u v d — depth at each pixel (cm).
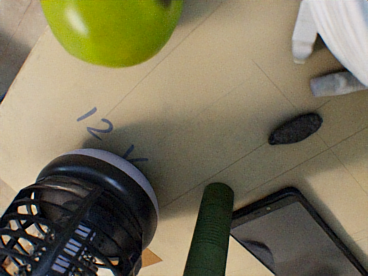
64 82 19.2
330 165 17.8
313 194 19.4
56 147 23.0
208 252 15.2
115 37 10.1
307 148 17.5
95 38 10.0
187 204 22.9
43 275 12.0
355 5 8.0
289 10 13.6
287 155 18.2
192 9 14.7
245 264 25.6
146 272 30.7
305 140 17.3
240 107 17.1
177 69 16.8
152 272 30.3
